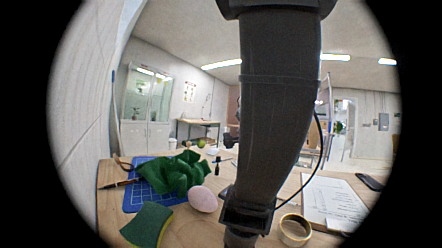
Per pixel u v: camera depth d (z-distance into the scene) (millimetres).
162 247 71
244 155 75
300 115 52
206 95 3460
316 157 2347
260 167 74
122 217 91
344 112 7683
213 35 1529
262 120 61
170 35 1489
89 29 54
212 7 947
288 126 56
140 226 81
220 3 52
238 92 4622
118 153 1287
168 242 83
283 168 67
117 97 1295
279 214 160
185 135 2797
